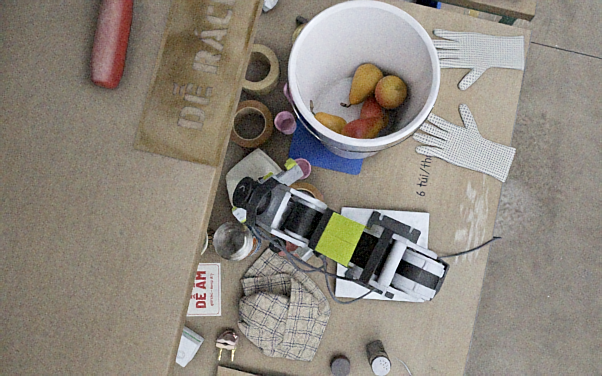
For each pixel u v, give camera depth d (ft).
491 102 3.033
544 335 5.655
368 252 1.696
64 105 1.121
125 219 1.100
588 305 5.684
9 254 1.093
